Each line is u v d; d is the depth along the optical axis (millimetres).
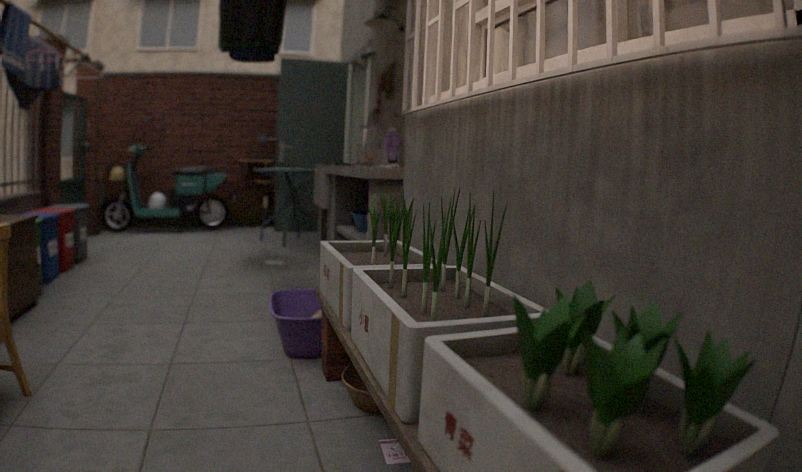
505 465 499
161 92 4921
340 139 5272
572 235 900
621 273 769
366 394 1401
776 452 450
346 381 1533
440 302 1069
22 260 1954
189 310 2345
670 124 648
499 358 757
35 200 2990
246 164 5439
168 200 5195
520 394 630
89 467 980
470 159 1316
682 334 635
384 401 911
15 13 1733
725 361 461
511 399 612
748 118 510
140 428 1213
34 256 2110
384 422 1410
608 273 801
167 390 1470
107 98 4703
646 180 707
